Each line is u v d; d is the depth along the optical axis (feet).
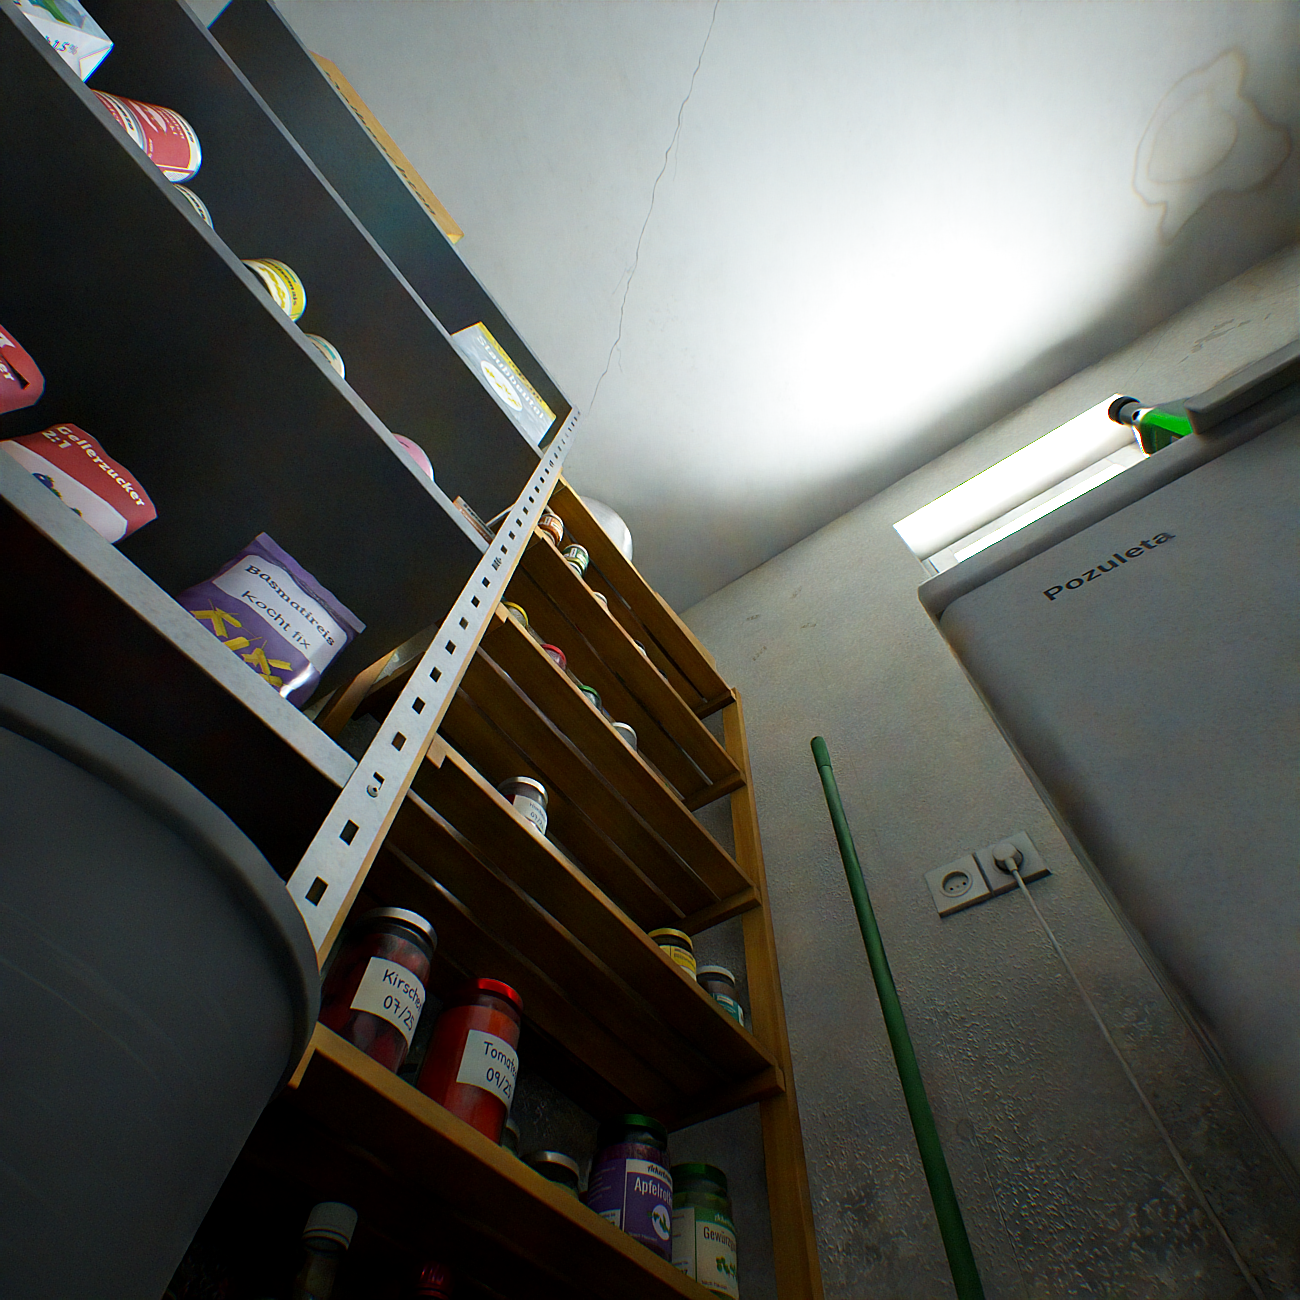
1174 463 2.263
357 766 1.714
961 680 4.955
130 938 0.496
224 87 3.302
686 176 6.596
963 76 6.209
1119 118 6.323
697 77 6.252
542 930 3.031
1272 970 1.176
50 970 0.450
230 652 1.585
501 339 5.081
